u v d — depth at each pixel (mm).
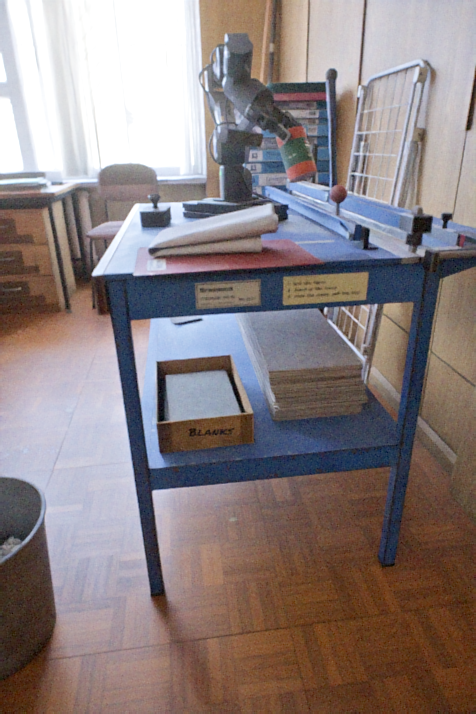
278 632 970
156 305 781
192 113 3201
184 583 1085
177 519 1271
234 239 830
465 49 1207
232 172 1177
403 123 1557
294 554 1153
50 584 952
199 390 1098
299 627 979
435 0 1323
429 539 1185
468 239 827
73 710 845
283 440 989
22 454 1560
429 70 1380
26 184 2583
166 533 1226
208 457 942
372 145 1809
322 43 2292
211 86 1273
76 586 1085
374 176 1673
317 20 2341
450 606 1014
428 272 815
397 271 809
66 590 1076
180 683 883
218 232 804
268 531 1223
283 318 1299
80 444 1604
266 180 2197
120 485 1405
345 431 1014
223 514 1284
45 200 2620
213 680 887
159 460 937
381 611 1008
